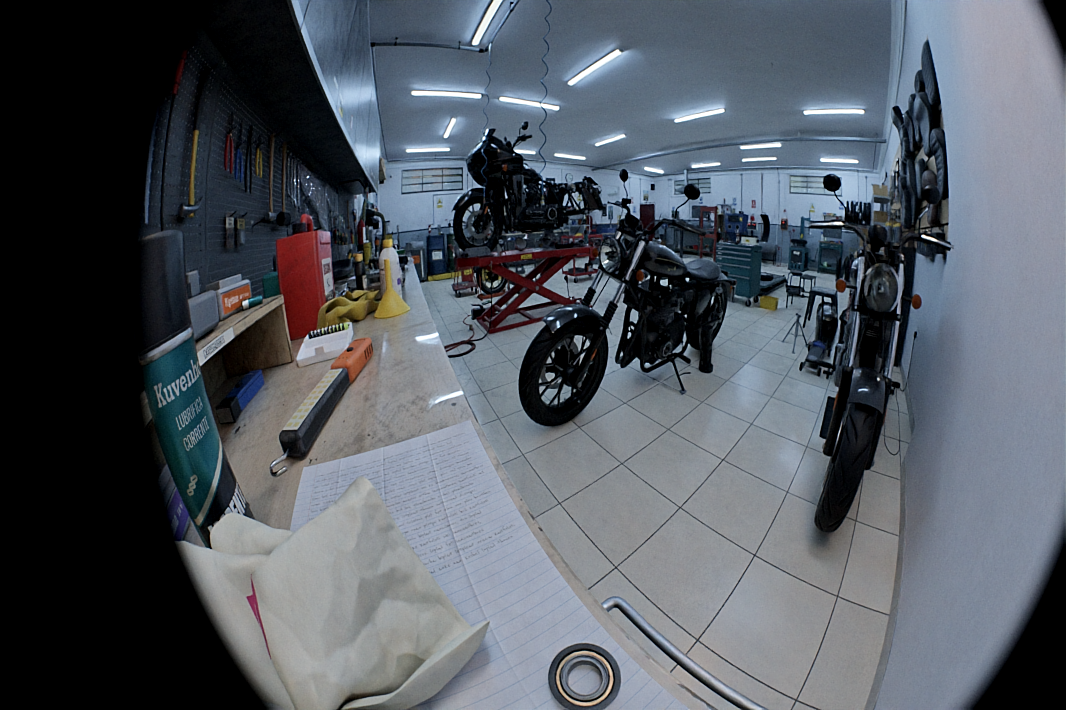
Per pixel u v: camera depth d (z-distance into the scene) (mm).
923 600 250
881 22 1377
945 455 497
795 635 523
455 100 3891
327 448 174
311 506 109
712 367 2427
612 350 2914
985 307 381
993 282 332
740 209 10409
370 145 1969
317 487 128
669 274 1945
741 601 711
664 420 1827
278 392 212
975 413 354
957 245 648
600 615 114
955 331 628
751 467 1356
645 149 8397
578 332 1622
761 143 6648
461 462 215
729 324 3596
